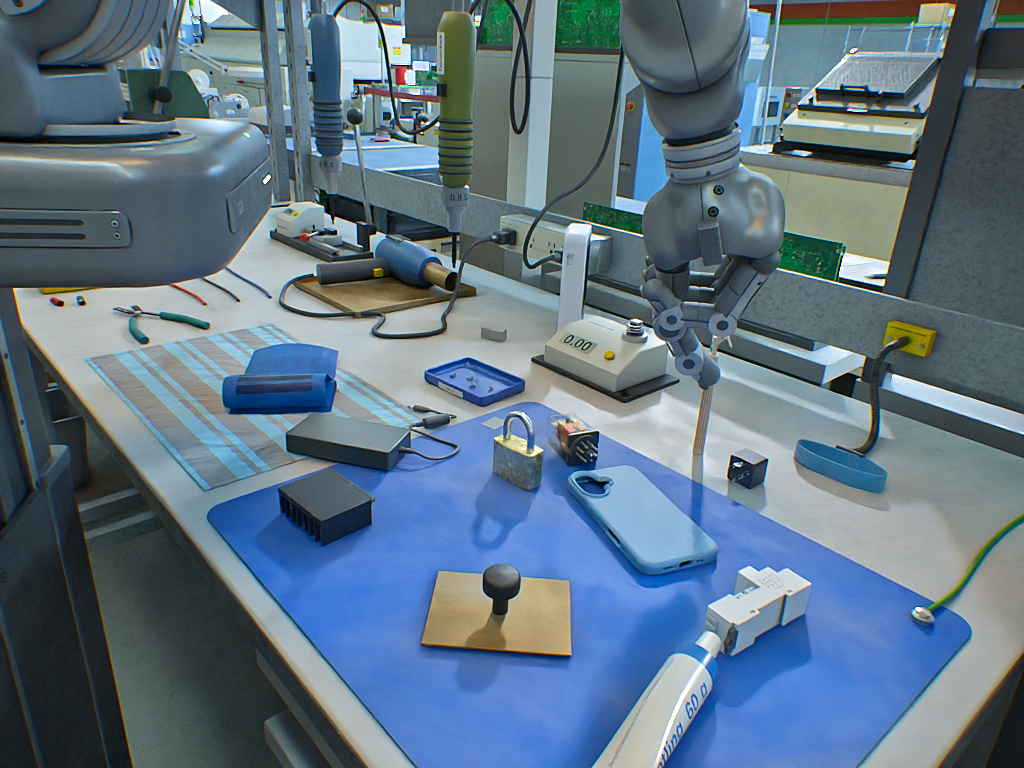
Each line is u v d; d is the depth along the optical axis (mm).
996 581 622
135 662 1685
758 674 512
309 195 1915
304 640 525
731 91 541
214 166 477
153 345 1018
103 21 452
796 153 3198
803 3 18563
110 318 1114
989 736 859
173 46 1517
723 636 525
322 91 901
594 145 1663
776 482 754
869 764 452
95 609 780
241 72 3550
